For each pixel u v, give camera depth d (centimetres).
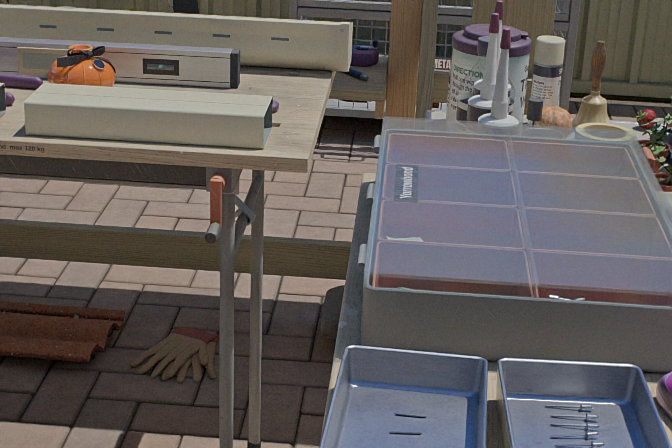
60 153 170.3
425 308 97.6
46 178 174.9
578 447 87.3
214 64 196.7
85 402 259.5
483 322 97.7
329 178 391.9
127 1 485.8
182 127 170.2
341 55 205.9
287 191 379.6
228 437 198.7
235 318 297.9
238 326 294.2
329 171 397.8
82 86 178.4
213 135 170.3
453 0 475.7
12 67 198.7
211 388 266.5
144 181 174.4
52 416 253.2
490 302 97.0
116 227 298.8
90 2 484.5
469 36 184.7
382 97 263.4
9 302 292.5
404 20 275.3
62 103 170.4
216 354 281.4
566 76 411.9
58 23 207.4
